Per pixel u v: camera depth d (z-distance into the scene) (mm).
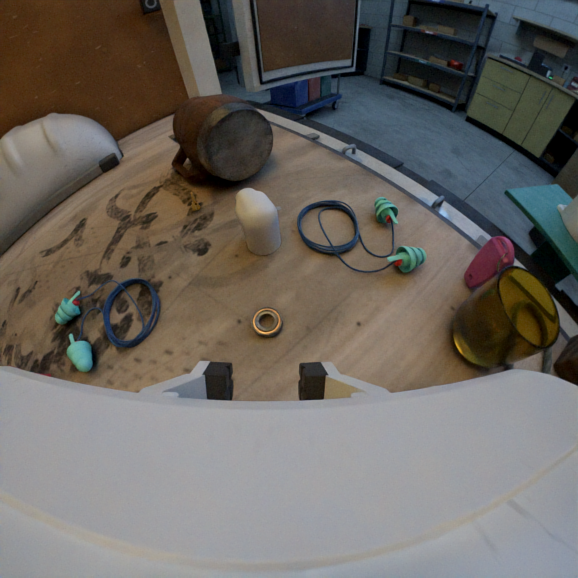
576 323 249
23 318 249
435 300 228
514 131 1569
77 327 236
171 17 360
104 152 443
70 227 345
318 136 479
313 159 370
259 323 221
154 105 550
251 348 216
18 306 262
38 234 355
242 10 456
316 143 425
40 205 373
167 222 313
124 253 291
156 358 215
